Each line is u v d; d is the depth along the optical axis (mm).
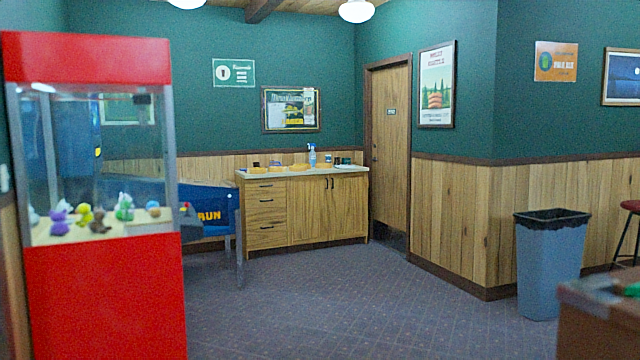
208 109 4674
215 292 3698
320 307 3371
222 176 4818
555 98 3454
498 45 3171
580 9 3444
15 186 2125
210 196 3576
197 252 4803
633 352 1463
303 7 4690
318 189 4749
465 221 3590
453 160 3671
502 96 3243
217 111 4713
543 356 2633
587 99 3595
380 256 4614
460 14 3490
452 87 3602
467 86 3467
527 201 3470
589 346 1611
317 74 5104
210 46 4606
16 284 2039
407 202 4351
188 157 4653
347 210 4918
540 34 3314
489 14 3202
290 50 4945
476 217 3466
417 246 4264
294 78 5002
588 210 3763
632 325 1451
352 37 5220
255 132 4902
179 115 4568
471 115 3445
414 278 3960
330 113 5227
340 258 4566
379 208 5067
